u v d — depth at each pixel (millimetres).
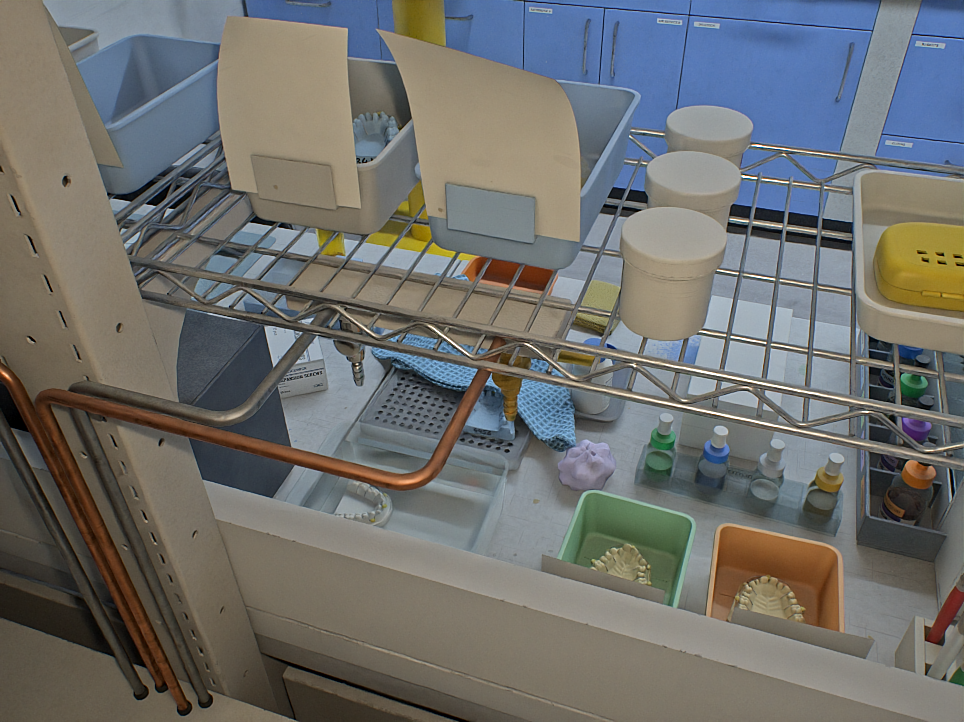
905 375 943
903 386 935
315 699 875
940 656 686
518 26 2717
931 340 486
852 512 912
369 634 725
